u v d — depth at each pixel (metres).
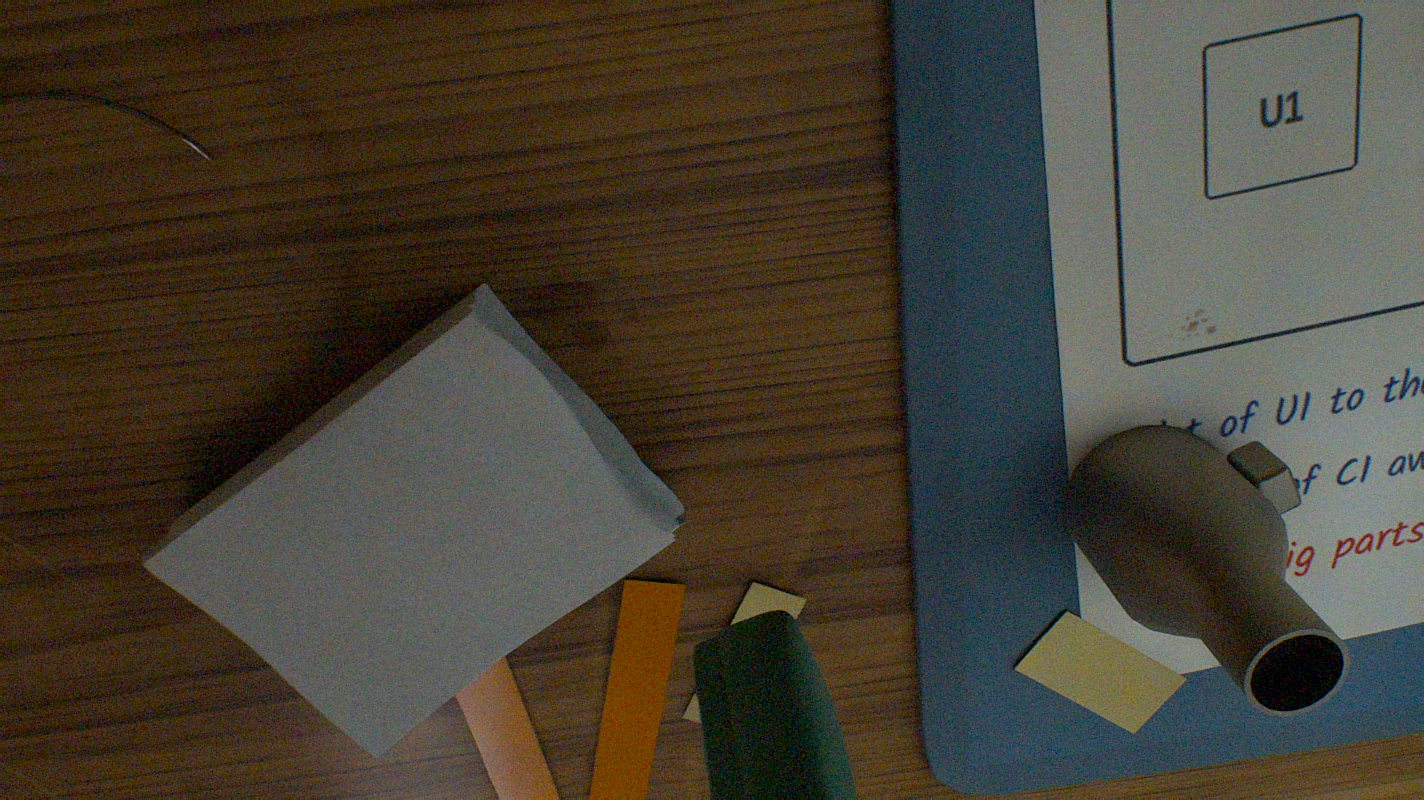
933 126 0.158
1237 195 0.165
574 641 0.191
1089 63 0.156
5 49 0.146
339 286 0.163
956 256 0.166
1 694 0.186
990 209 0.163
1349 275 0.172
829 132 0.160
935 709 0.201
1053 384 0.176
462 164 0.157
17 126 0.150
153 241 0.158
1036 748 0.206
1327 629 0.142
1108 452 0.178
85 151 0.152
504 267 0.164
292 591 0.167
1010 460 0.181
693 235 0.164
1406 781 0.224
